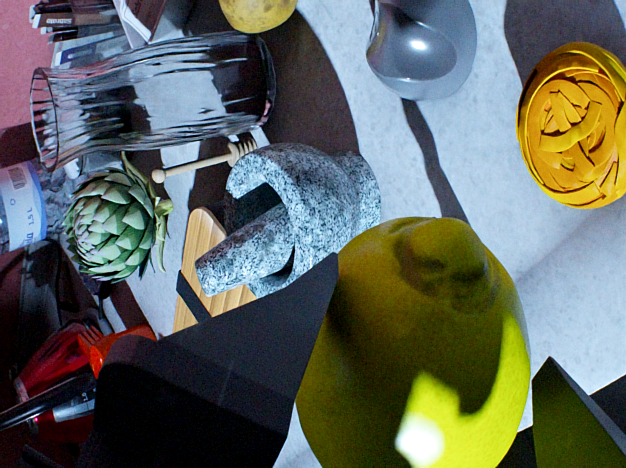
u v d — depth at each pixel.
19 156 0.826
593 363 0.327
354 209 0.392
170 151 0.644
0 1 0.572
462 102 0.358
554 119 0.262
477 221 0.370
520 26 0.316
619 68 0.240
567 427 0.139
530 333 0.358
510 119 0.336
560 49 0.259
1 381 1.428
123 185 0.588
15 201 0.696
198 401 0.075
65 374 0.856
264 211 0.427
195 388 0.075
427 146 0.386
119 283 0.853
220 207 0.510
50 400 0.797
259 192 0.413
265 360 0.086
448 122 0.370
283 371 0.086
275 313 0.103
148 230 0.598
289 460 0.608
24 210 0.705
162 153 0.659
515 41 0.321
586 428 0.131
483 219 0.367
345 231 0.379
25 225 0.712
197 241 0.521
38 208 0.721
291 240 0.385
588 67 0.244
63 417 0.848
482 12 0.332
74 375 0.860
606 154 0.246
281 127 0.493
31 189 0.714
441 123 0.374
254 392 0.078
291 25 0.455
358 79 0.418
